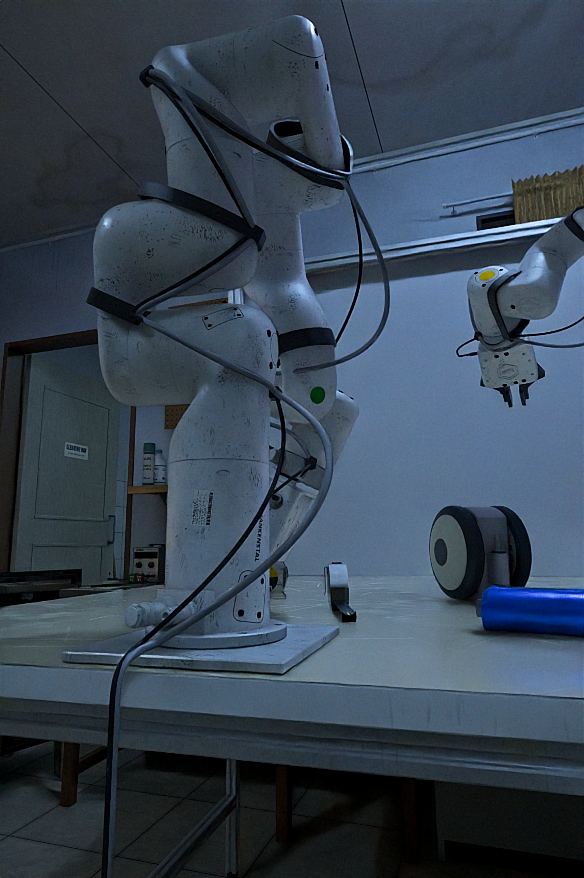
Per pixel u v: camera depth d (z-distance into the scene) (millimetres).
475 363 1612
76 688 422
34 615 755
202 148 511
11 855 1662
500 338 1008
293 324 651
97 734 421
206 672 404
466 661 431
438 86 2263
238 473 491
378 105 2357
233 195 498
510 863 1543
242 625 470
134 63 2138
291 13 1944
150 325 502
